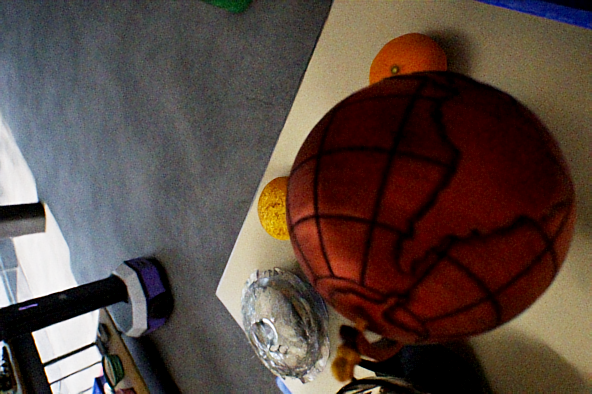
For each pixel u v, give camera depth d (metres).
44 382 1.855
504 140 0.094
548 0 0.192
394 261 0.098
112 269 2.766
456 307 0.100
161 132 1.934
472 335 0.115
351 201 0.103
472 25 0.229
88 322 3.437
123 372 2.249
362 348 0.116
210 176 1.660
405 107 0.105
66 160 3.248
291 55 1.222
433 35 0.247
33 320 1.595
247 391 1.679
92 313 3.303
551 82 0.205
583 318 0.209
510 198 0.090
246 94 1.410
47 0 3.028
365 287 0.107
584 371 0.212
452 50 0.240
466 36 0.233
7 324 1.524
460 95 0.103
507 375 0.242
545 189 0.094
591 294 0.205
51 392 1.829
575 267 0.209
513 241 0.092
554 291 0.218
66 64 2.898
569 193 0.102
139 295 1.937
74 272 3.557
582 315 0.210
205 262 1.791
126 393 2.235
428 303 0.100
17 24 3.874
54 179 3.631
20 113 4.349
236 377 1.730
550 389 0.226
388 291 0.103
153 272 2.055
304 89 0.333
